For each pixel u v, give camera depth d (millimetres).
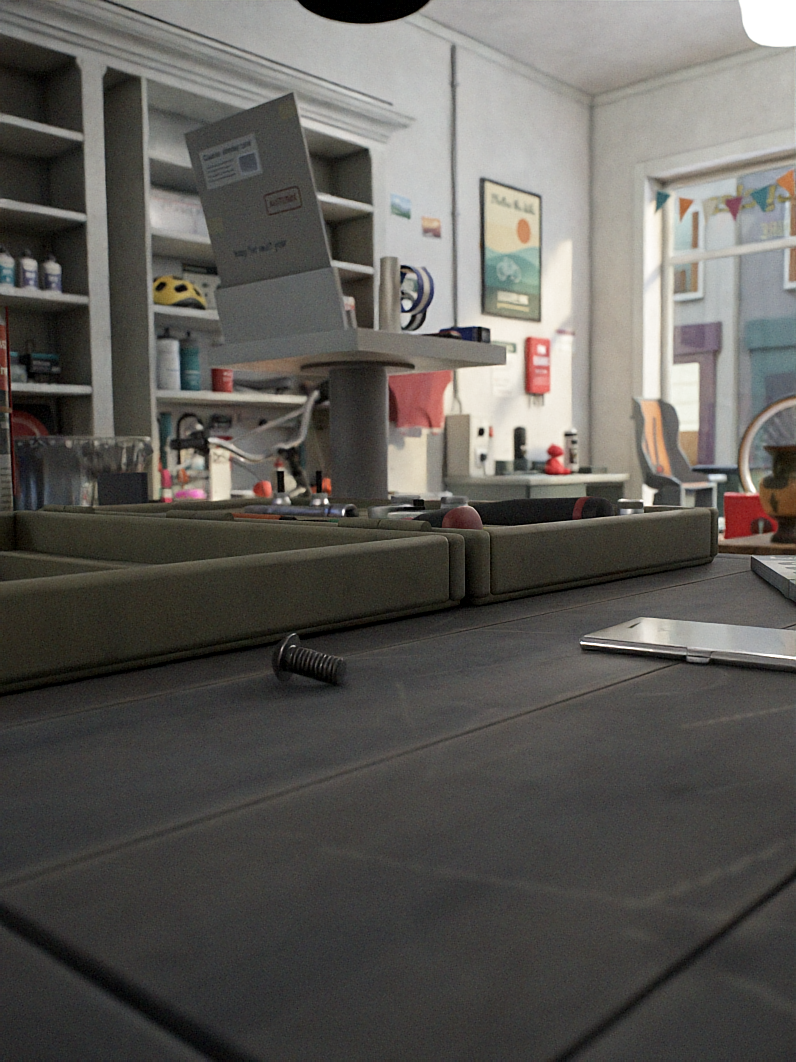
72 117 3159
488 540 497
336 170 4201
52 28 2980
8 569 543
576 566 556
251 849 192
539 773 236
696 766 239
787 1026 131
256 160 1188
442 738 267
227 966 148
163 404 3647
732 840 193
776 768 237
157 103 3511
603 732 270
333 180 4196
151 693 322
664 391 5626
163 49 3226
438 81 4685
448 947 152
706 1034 129
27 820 209
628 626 408
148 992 141
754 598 518
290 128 1136
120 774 239
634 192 5463
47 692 326
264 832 200
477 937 155
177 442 2688
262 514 763
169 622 362
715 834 196
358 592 432
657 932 156
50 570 512
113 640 345
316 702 308
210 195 1261
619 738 264
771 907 165
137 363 3336
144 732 276
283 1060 124
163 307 3316
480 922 160
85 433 3226
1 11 2866
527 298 5244
